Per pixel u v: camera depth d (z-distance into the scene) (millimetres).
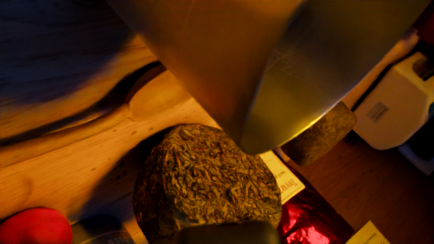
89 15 158
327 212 374
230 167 276
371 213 713
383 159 832
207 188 245
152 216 244
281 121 135
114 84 204
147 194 249
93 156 245
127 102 198
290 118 136
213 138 290
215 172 264
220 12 78
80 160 238
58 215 239
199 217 228
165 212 235
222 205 241
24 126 182
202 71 89
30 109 176
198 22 84
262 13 68
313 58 144
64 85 179
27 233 218
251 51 72
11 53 147
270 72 147
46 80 169
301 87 142
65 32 156
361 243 656
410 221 730
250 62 73
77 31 160
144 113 221
